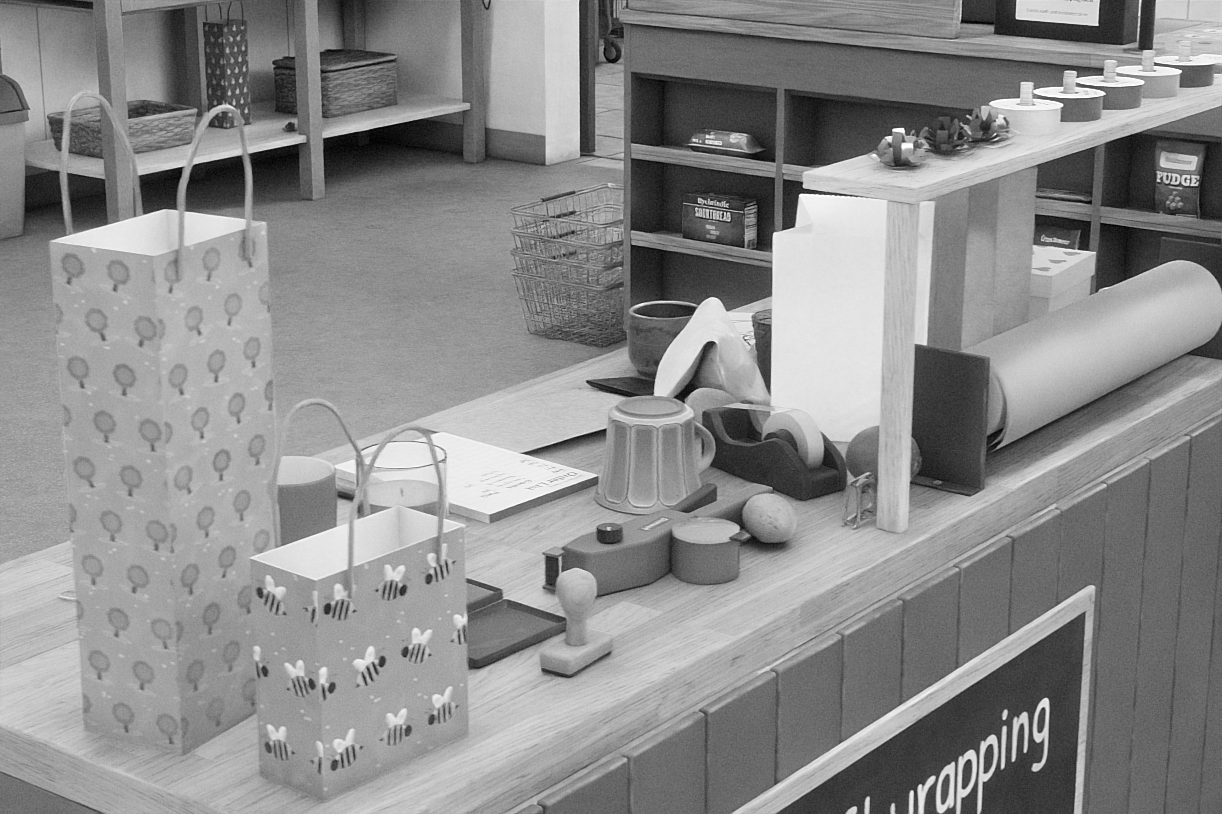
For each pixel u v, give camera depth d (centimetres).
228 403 162.5
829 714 196.2
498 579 196.7
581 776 169.7
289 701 156.6
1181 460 248.1
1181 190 498.3
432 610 161.3
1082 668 234.9
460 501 213.3
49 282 680.5
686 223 578.5
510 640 183.0
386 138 899.6
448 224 757.0
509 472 221.4
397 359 599.8
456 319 639.1
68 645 183.0
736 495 207.2
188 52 815.1
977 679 216.1
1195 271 256.1
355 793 158.0
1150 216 497.6
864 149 553.4
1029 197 244.6
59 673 177.7
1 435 537.3
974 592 214.1
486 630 185.0
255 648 157.8
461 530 162.0
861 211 236.6
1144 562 245.1
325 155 874.2
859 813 202.0
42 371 589.1
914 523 210.2
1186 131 488.2
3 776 170.2
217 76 796.3
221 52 792.7
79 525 162.9
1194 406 251.5
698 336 240.1
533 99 851.2
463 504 212.5
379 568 156.4
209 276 158.7
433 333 624.8
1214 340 262.5
